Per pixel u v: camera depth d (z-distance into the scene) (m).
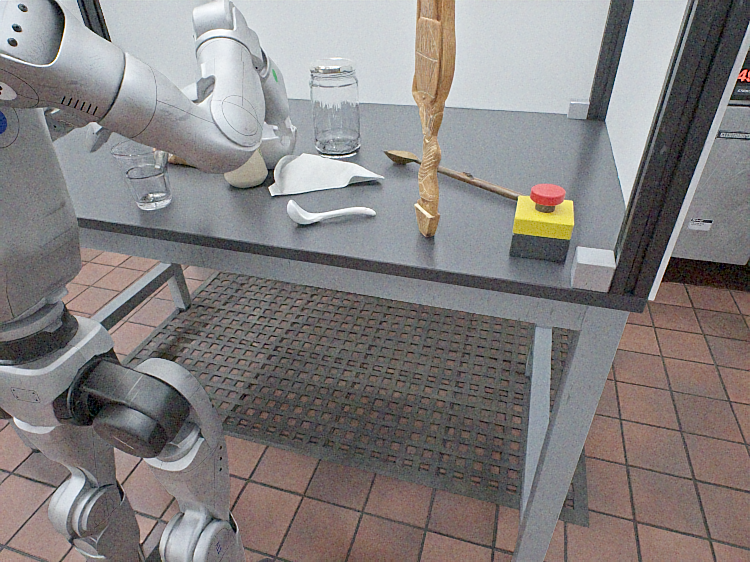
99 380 0.579
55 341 0.554
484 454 1.310
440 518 1.171
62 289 0.562
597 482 1.238
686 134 0.438
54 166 0.468
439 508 1.192
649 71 0.705
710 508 1.174
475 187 0.793
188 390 0.624
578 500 1.194
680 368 1.561
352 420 1.423
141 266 2.169
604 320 0.572
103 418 0.562
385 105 1.230
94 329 0.590
